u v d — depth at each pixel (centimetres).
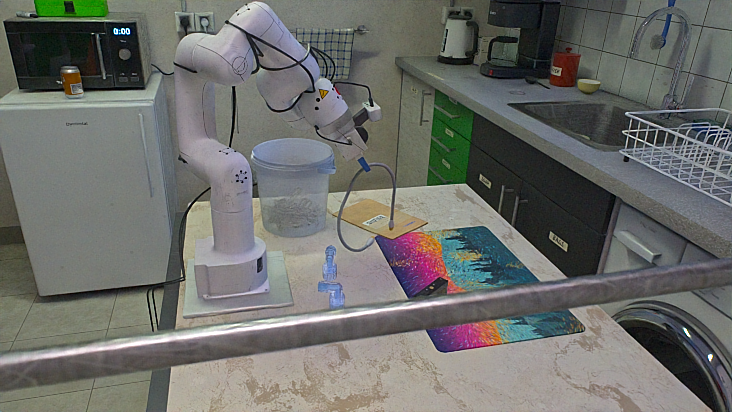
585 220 147.2
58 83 209.3
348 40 261.8
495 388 86.0
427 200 152.3
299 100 109.1
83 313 219.8
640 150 149.3
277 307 103.7
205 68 90.9
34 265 216.1
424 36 279.3
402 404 82.2
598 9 218.1
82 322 214.5
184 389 83.5
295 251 123.6
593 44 222.6
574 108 197.2
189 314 99.5
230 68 89.2
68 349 16.2
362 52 274.3
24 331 208.3
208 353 17.0
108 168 207.7
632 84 203.5
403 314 18.7
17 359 15.8
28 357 15.9
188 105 100.7
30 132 195.2
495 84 223.6
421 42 280.2
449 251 125.3
